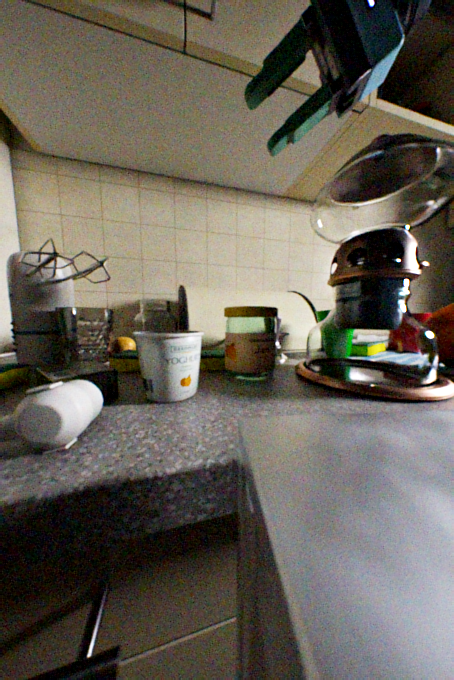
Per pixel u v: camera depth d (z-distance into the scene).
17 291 0.303
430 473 0.068
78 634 0.144
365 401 0.203
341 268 0.261
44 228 0.570
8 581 0.129
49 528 0.096
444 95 0.514
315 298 0.821
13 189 0.544
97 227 0.602
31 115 0.446
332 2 0.186
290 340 0.493
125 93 0.402
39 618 0.136
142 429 0.150
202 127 0.472
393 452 0.079
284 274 0.774
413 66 0.541
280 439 0.087
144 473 0.107
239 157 0.559
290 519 0.052
